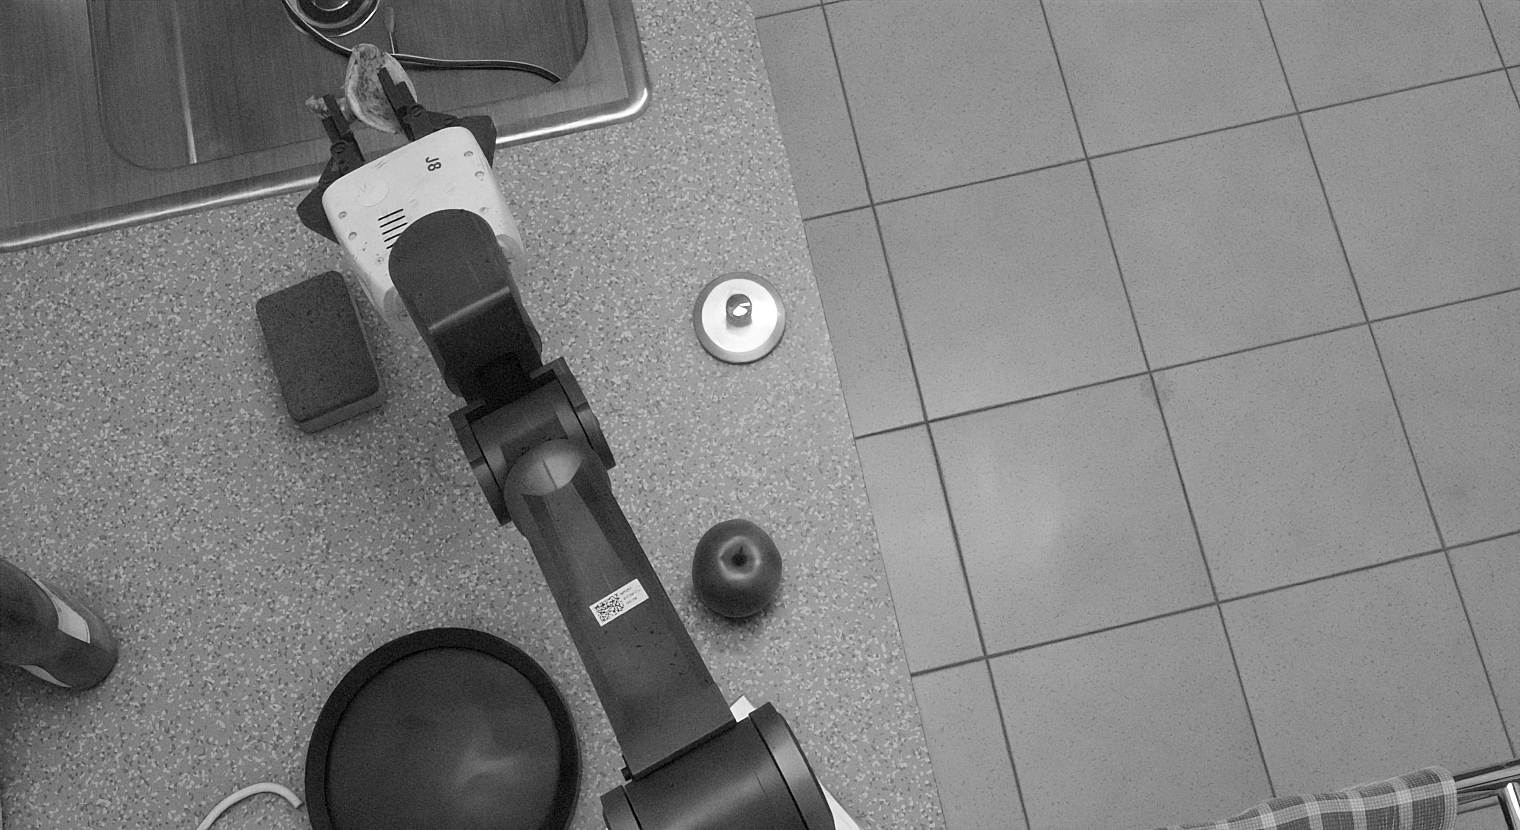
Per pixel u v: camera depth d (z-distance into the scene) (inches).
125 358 47.29
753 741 26.89
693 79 49.83
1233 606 81.63
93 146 49.09
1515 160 88.53
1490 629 81.30
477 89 57.21
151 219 48.43
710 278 47.99
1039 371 85.13
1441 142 88.84
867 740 44.20
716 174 48.94
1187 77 89.94
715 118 49.46
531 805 43.10
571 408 34.72
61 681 43.06
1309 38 90.63
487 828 42.93
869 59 90.26
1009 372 85.11
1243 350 85.51
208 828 43.43
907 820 43.61
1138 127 89.09
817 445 46.55
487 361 34.94
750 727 27.18
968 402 84.65
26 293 47.86
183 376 47.14
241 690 44.58
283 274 48.03
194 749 44.14
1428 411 84.51
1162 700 80.31
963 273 86.67
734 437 46.62
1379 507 83.07
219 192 48.60
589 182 48.86
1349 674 80.67
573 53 57.55
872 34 90.70
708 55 50.06
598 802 43.74
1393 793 38.86
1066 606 81.64
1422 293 86.35
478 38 57.78
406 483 46.23
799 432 46.66
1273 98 89.58
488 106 49.47
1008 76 89.96
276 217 48.54
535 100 49.53
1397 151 88.68
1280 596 81.78
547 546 32.03
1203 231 87.36
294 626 45.08
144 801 43.75
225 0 58.21
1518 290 86.43
